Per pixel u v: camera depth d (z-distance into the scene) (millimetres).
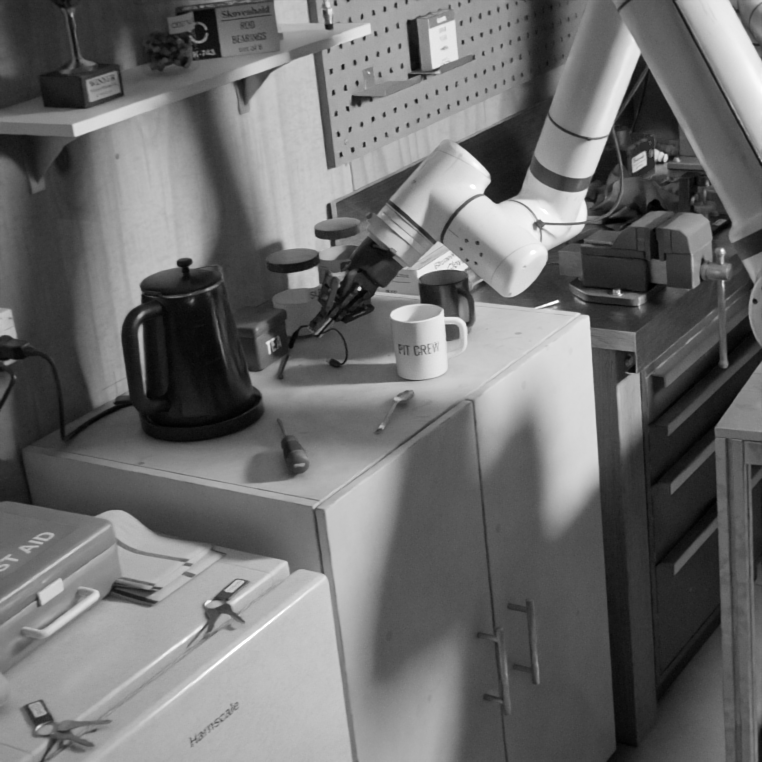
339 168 2913
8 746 1698
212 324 2246
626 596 2874
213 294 2244
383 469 2128
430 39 2991
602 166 3445
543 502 2537
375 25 2923
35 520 2002
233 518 2118
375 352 2533
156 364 2263
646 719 3005
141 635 1889
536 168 2470
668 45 2059
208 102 2586
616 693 2968
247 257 2718
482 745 2460
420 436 2207
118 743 1698
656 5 2053
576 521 2647
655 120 3849
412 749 2280
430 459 2227
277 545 2091
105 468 2224
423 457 2211
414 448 2188
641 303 2755
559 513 2590
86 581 1945
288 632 1935
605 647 2807
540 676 2602
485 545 2400
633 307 2751
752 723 2408
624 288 2787
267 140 2726
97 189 2396
